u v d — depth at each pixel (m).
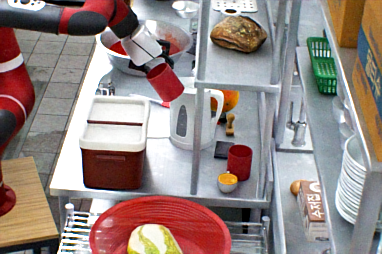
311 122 2.066
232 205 2.465
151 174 2.549
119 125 2.491
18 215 2.440
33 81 4.854
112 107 2.589
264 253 2.487
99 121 2.468
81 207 3.751
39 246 2.375
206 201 2.460
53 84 4.833
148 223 2.346
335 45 1.767
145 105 2.574
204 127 2.657
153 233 2.259
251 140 2.764
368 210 1.233
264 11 2.732
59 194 2.470
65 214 2.536
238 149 2.563
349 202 1.635
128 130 2.467
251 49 2.395
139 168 2.422
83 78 4.919
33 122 4.421
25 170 2.661
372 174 1.196
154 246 2.200
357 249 1.278
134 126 2.490
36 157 4.109
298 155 2.692
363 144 1.399
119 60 3.084
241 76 2.279
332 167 1.880
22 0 2.100
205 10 2.125
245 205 2.463
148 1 3.867
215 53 2.407
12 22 2.111
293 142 2.748
